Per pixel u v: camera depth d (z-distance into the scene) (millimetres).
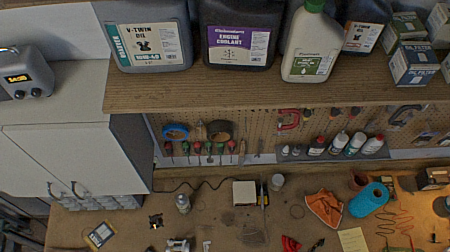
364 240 1758
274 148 1610
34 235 2634
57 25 902
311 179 1917
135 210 1833
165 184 1902
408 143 1618
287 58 774
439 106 1316
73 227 1788
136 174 1236
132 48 769
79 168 1165
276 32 746
